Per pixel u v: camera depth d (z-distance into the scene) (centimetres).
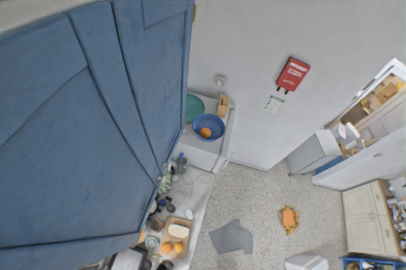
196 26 89.0
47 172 10.7
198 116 107.0
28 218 8.8
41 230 10.1
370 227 146.1
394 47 54.7
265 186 220.2
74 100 12.4
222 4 73.5
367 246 138.2
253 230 180.0
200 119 110.2
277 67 98.4
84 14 9.1
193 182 121.7
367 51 64.1
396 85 224.8
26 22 6.2
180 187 117.5
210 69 116.2
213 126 112.4
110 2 11.4
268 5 67.1
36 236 9.5
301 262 134.7
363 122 247.7
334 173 189.8
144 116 29.6
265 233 178.9
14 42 5.3
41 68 7.6
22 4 9.8
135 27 16.5
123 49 16.5
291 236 178.7
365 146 147.3
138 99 25.0
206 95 140.7
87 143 16.1
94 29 10.8
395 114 176.9
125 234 33.8
